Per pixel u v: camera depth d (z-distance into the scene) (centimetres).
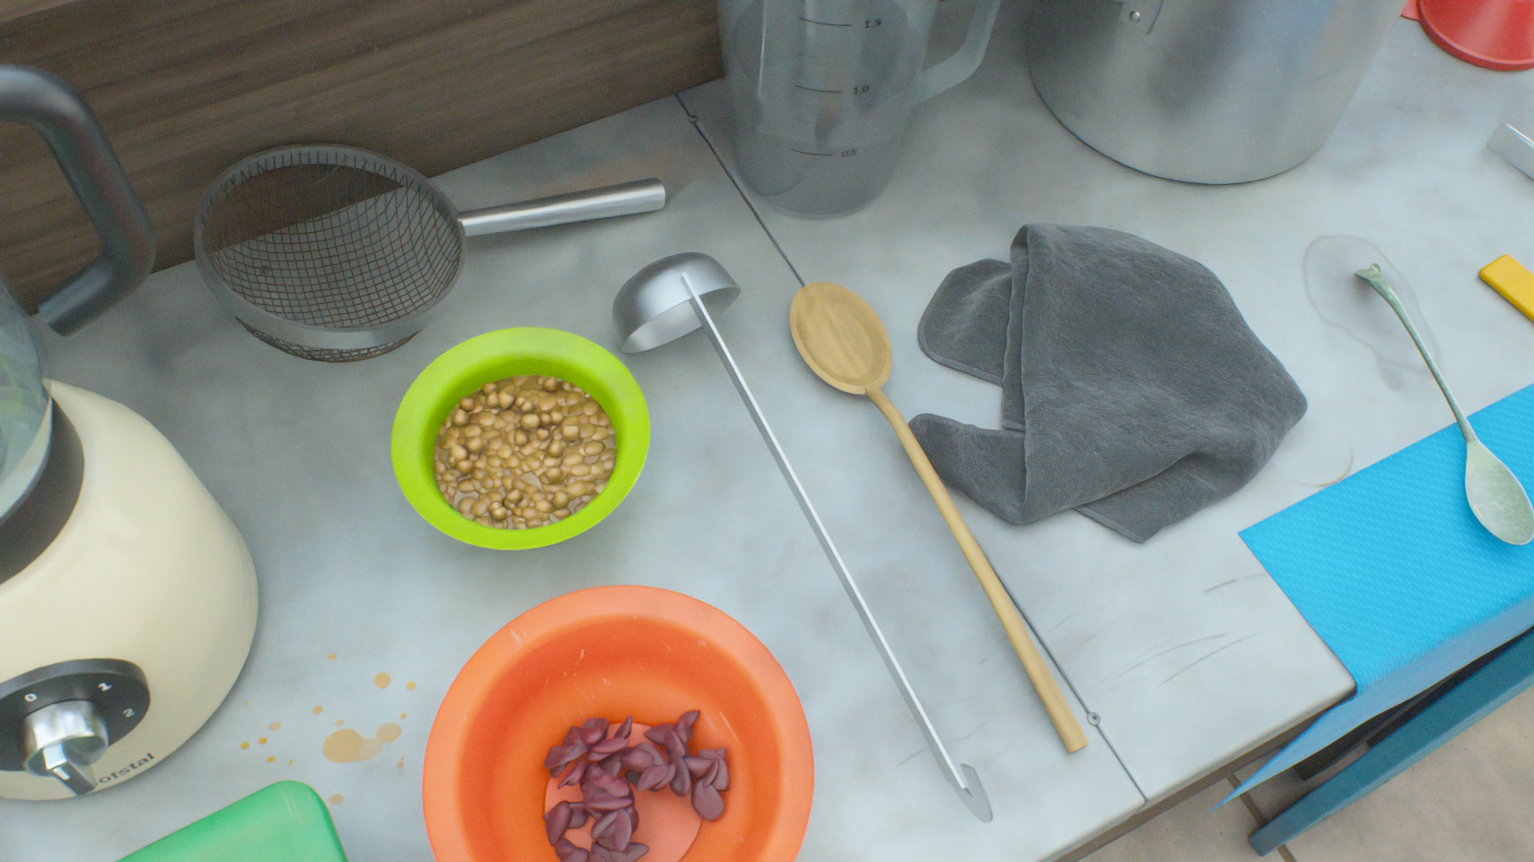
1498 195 83.6
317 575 67.5
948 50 89.7
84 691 53.7
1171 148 80.9
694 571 68.1
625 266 78.9
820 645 66.0
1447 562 69.1
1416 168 84.7
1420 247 81.1
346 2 69.4
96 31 64.0
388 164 76.2
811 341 75.4
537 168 83.0
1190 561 69.1
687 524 69.6
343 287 77.1
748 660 59.6
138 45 65.7
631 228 80.5
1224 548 69.5
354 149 75.7
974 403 74.1
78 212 71.8
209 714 61.9
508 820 59.1
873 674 65.3
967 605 67.4
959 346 75.5
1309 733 73.0
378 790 61.6
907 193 82.5
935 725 63.9
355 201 80.8
